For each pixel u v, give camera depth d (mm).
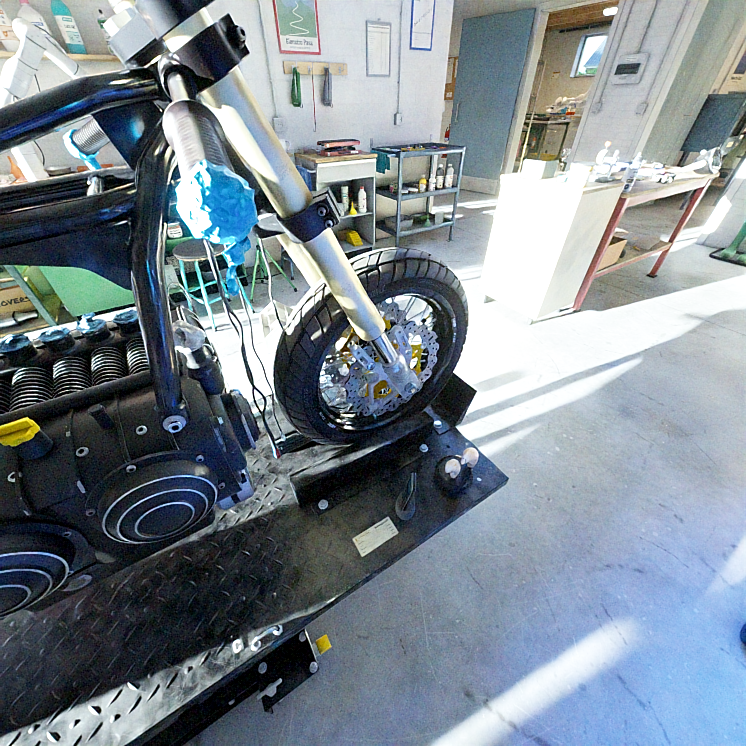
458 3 4795
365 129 2986
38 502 422
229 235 207
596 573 1094
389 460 993
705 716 841
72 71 1709
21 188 445
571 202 1748
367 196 3027
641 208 4598
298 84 2501
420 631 979
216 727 833
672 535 1187
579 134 4058
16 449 412
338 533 835
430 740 813
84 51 1847
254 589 741
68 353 612
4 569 394
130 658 651
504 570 1104
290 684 813
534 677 900
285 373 713
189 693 612
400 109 3052
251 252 3050
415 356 868
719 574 1089
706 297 2572
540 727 829
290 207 438
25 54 1540
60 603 724
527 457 1448
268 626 689
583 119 3970
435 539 1183
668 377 1849
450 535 1193
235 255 215
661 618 999
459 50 4656
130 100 369
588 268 2238
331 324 673
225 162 213
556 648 947
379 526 846
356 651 945
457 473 862
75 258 366
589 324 2283
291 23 2327
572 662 923
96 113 359
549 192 1827
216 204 191
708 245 3427
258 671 832
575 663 922
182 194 183
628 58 3405
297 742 813
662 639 961
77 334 651
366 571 768
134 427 480
